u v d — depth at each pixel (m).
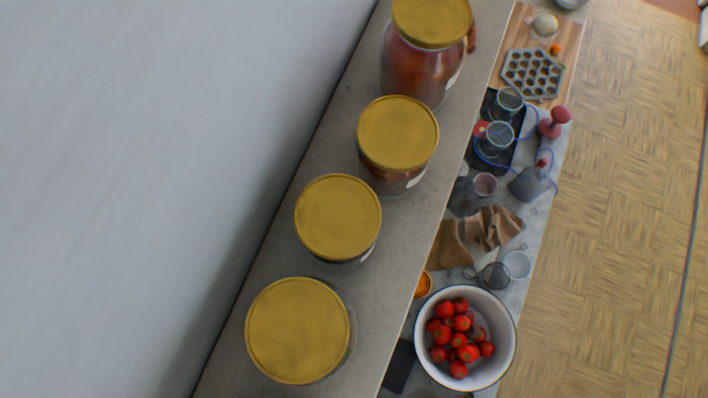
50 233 0.194
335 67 0.592
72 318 0.233
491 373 1.171
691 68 2.547
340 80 0.635
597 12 2.657
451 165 0.597
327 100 0.621
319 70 0.524
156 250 0.302
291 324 0.377
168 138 0.264
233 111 0.339
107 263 0.249
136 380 0.345
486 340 1.225
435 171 0.594
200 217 0.355
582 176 2.321
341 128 0.612
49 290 0.207
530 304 2.117
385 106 0.489
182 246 0.341
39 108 0.163
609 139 2.389
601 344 2.059
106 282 0.255
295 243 0.563
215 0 0.254
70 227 0.207
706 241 2.217
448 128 0.613
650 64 2.547
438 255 1.326
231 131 0.350
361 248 0.438
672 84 2.508
